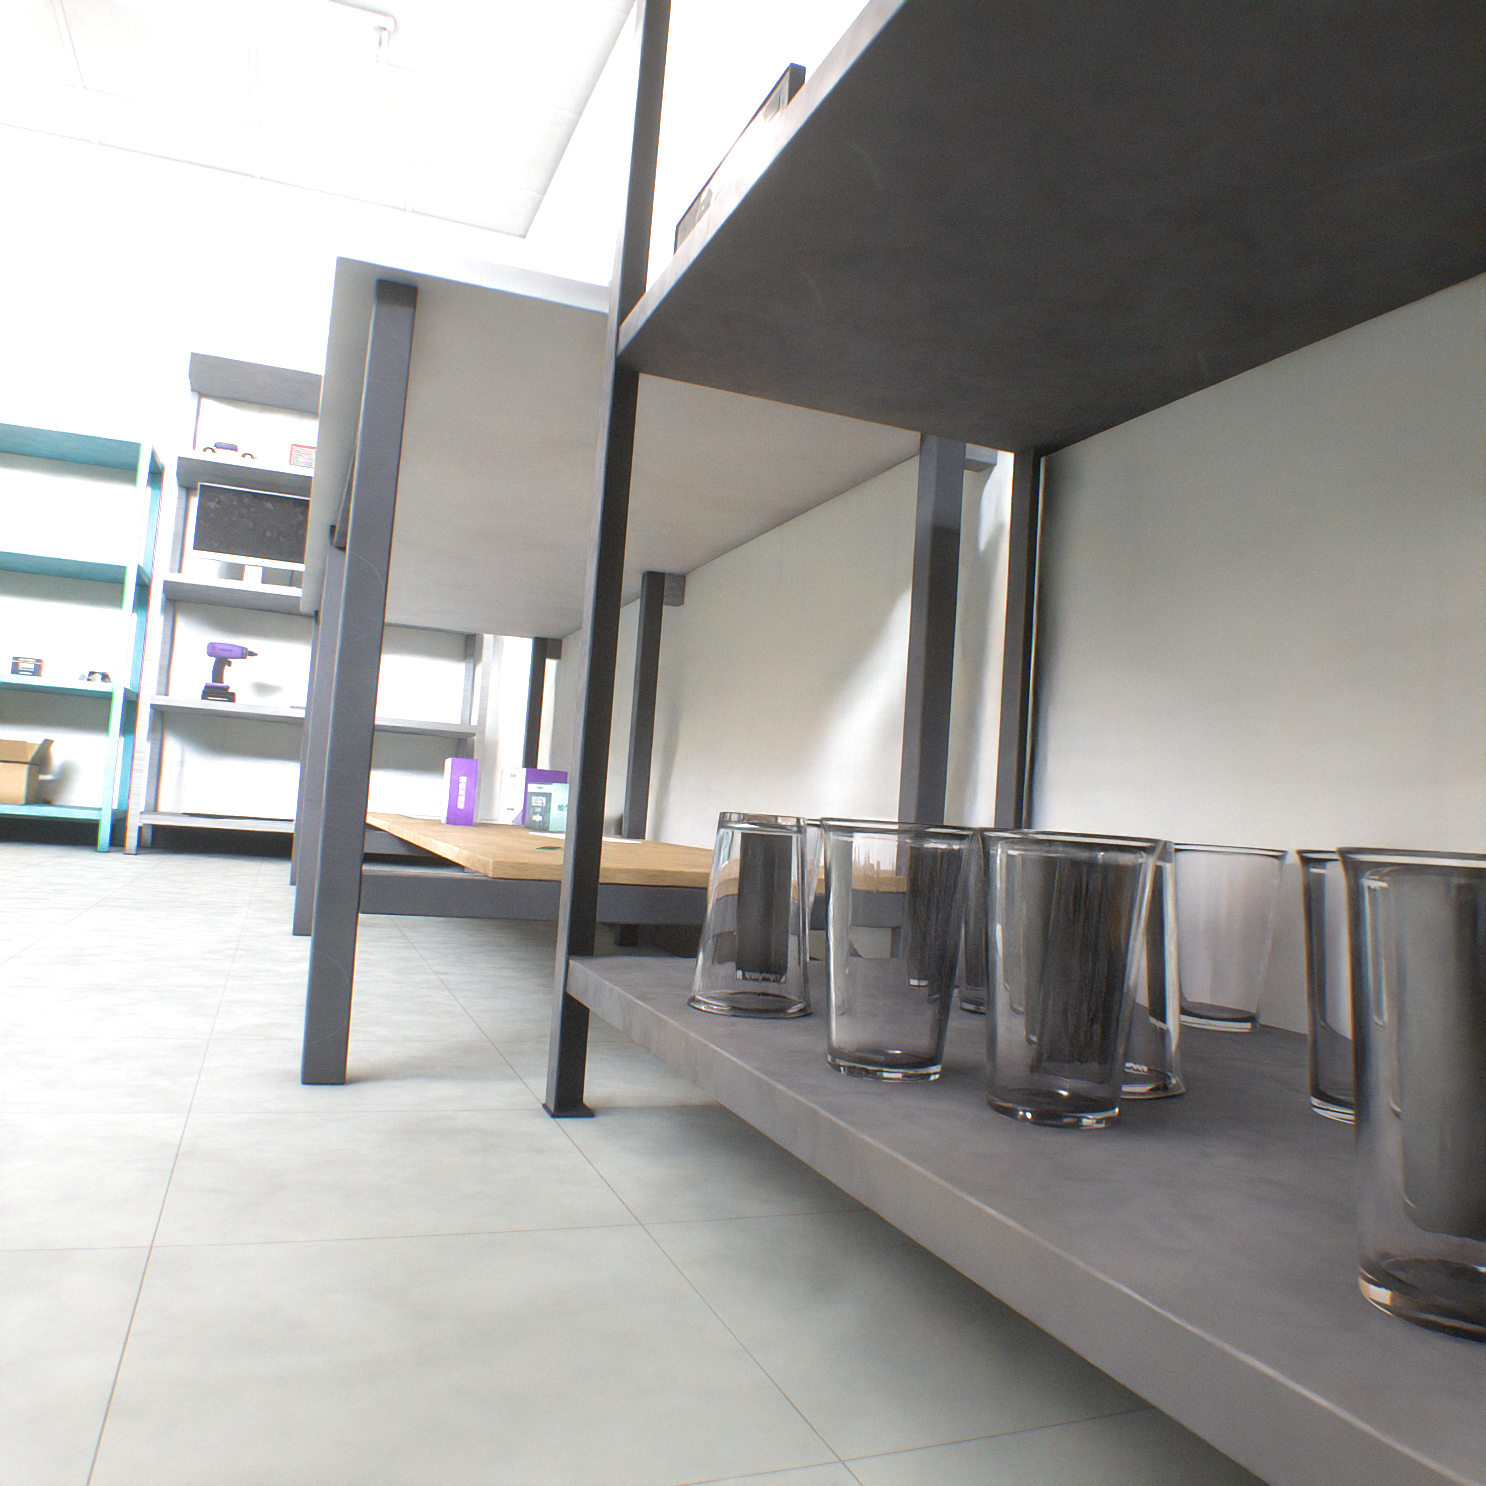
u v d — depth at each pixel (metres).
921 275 0.864
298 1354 0.547
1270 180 0.697
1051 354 0.989
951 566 1.335
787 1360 0.583
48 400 4.260
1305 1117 0.590
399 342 1.113
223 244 4.507
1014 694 1.223
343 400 1.468
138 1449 0.451
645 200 1.112
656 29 1.122
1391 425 0.856
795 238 0.822
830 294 0.907
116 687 3.925
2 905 2.199
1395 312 0.859
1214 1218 0.418
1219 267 0.812
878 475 1.647
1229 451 1.013
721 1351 0.589
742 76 2.385
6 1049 1.086
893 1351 0.601
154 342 4.405
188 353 3.995
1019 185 0.730
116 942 1.849
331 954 1.072
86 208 4.322
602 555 1.086
